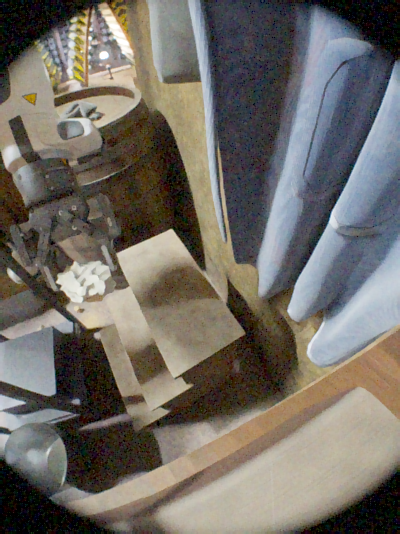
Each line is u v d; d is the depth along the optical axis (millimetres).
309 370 709
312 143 255
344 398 99
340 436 88
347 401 97
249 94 284
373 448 84
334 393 120
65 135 277
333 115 228
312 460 84
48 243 314
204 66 237
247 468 85
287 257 415
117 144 782
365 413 92
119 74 3789
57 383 869
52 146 278
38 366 892
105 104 961
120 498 460
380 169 211
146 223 1032
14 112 251
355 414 93
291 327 716
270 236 432
